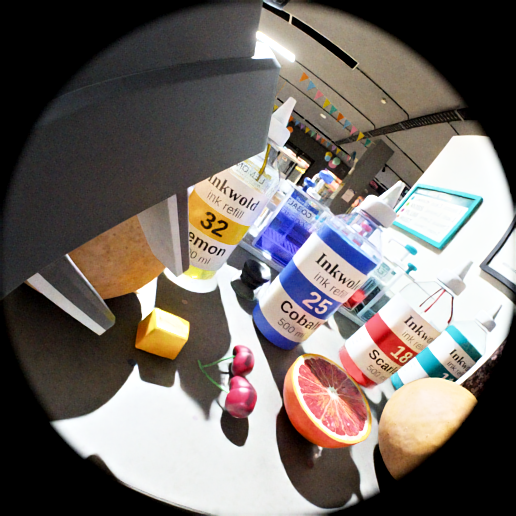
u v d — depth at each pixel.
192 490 0.100
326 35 2.725
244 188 0.204
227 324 0.226
